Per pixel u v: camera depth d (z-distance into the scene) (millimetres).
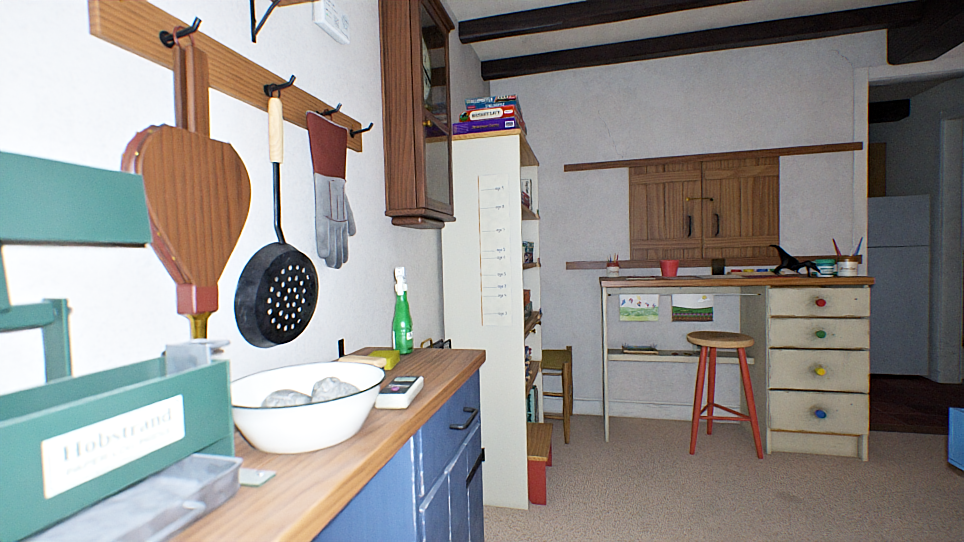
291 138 945
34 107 506
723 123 2578
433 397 770
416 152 1337
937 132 3253
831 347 2115
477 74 2567
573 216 2811
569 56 2524
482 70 2652
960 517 1662
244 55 819
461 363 1007
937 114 3250
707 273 2635
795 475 2003
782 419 2180
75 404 337
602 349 2650
